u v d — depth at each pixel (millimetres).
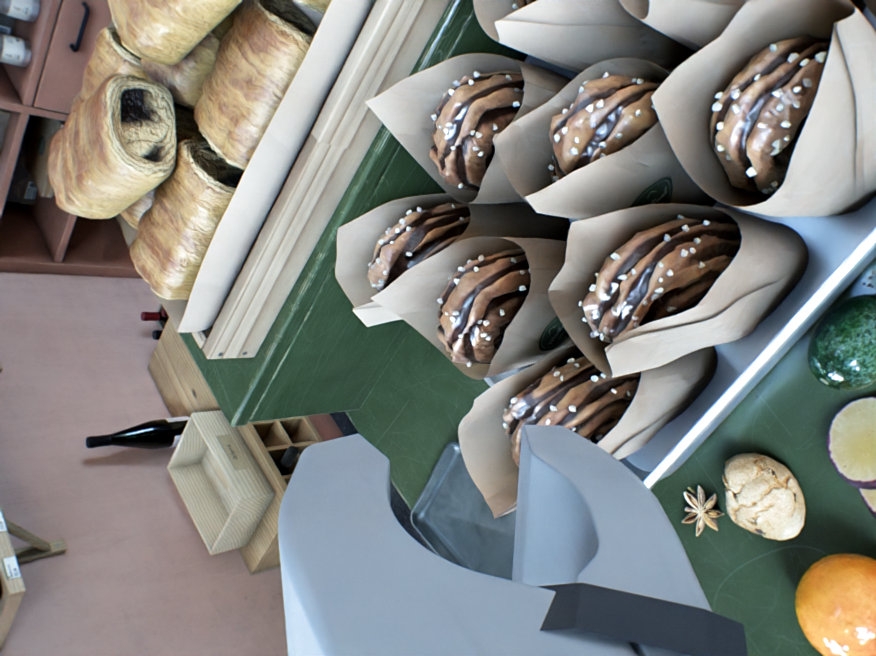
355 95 463
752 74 320
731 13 347
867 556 430
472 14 467
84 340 2233
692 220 383
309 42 448
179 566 1802
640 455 524
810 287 449
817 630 393
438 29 461
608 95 381
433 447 665
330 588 132
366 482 168
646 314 365
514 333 429
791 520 438
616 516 154
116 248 2599
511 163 408
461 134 425
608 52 435
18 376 1998
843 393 439
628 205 410
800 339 455
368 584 133
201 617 1727
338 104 461
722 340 411
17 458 1802
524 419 413
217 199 500
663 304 367
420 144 475
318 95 467
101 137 477
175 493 1966
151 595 1706
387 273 489
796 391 457
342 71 457
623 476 171
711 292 350
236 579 1857
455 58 441
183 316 562
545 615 127
